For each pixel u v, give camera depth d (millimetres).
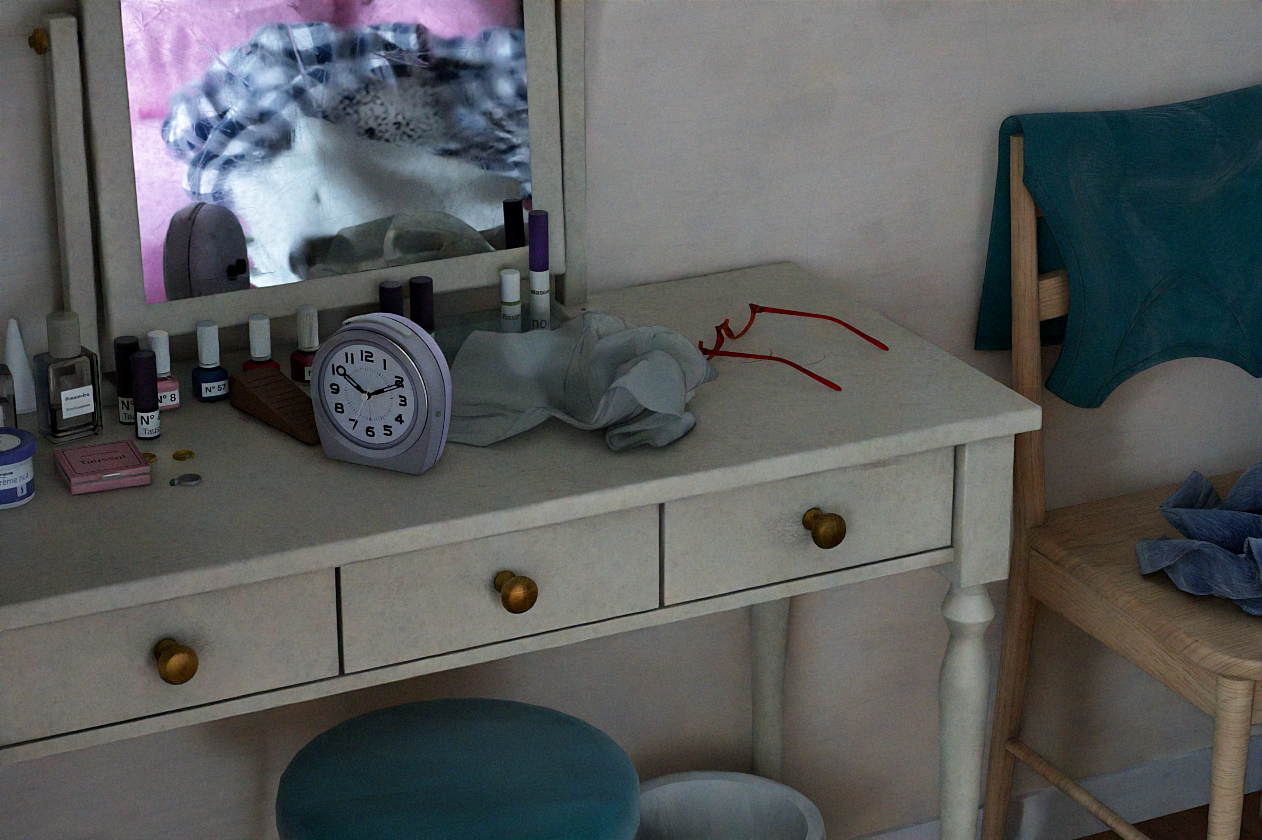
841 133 2970
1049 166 2997
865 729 3235
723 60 2883
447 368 2457
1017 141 2989
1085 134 3012
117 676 2323
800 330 2788
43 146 2608
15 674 2284
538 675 3022
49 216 2631
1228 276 3137
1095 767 3404
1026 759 3165
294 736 2918
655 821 2993
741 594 2564
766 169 2945
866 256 3032
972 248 3088
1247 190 3137
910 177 3024
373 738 2677
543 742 2669
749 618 3117
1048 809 3380
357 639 2409
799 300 2867
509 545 2443
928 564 2644
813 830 2899
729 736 3156
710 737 3145
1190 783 3466
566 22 2713
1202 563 2892
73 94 2529
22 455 2388
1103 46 3078
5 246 2623
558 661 3027
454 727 2697
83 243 2577
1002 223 3047
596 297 2877
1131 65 3101
